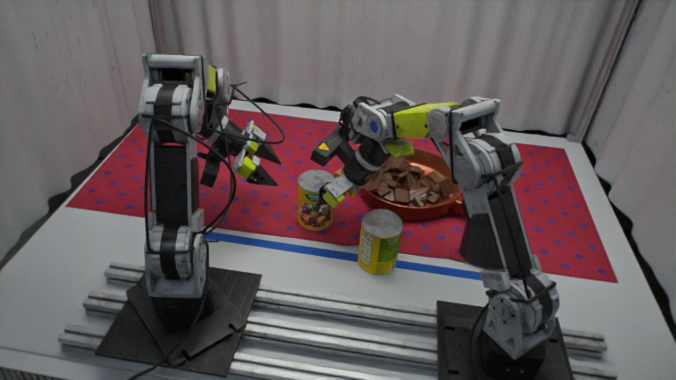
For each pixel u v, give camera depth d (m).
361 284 0.923
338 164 1.228
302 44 1.378
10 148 0.911
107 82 1.198
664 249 0.957
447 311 0.835
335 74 1.421
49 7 0.973
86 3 1.079
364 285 0.921
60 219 1.025
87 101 1.158
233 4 1.320
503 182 0.652
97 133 1.215
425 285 0.928
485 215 0.662
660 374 0.796
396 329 0.845
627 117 1.147
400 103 0.818
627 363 0.811
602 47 1.268
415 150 1.227
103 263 0.933
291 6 1.306
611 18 1.224
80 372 0.755
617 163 1.194
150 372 0.758
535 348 0.705
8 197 0.937
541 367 0.746
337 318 0.853
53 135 1.030
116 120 1.262
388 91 1.417
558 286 0.942
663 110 1.000
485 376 0.729
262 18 1.351
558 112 1.373
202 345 0.749
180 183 0.708
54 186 1.076
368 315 0.836
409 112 0.733
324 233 1.029
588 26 1.226
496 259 0.668
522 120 1.398
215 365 0.733
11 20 0.875
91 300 0.824
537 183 1.210
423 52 1.329
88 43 1.113
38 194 1.004
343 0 1.283
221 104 0.933
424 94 1.391
